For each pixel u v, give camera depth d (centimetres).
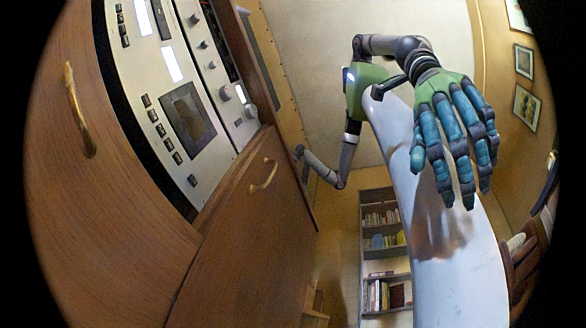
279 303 36.4
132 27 10.5
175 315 11.5
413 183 20.1
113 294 5.1
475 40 67.5
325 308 125.1
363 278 114.9
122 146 10.8
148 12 12.3
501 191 73.4
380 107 40.6
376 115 41.6
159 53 17.3
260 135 44.7
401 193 23.0
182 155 23.1
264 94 44.1
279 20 161.8
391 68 162.6
